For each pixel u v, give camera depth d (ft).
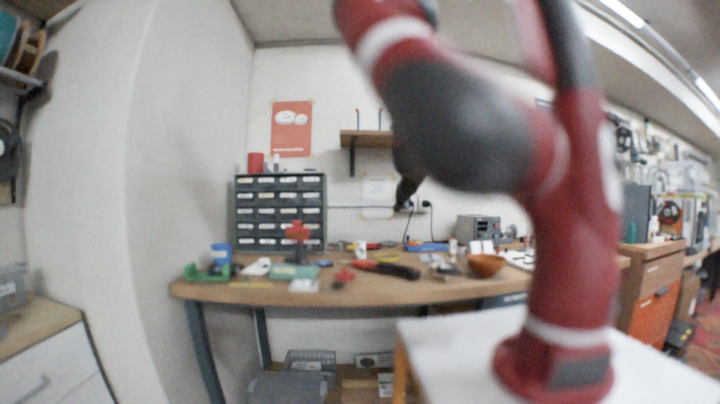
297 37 3.644
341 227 4.029
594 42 2.596
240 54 3.181
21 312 0.842
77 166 1.276
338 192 3.991
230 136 3.221
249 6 2.679
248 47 3.433
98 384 1.229
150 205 1.663
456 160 0.597
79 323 1.228
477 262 2.111
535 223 0.945
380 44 0.757
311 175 3.470
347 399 2.629
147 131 1.555
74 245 1.311
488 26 3.065
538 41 0.687
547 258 0.849
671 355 2.066
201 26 2.013
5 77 0.655
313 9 2.941
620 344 0.851
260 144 3.852
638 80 3.048
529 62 0.655
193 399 1.850
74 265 1.319
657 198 3.505
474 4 2.626
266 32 3.390
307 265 2.164
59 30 1.100
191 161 2.286
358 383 2.942
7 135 0.896
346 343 4.166
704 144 4.414
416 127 0.648
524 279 2.007
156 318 1.613
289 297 1.864
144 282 1.533
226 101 2.976
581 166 0.736
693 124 3.549
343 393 2.740
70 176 1.273
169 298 1.841
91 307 1.354
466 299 2.110
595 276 0.673
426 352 1.185
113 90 1.269
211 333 2.521
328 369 3.900
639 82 3.096
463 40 3.579
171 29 1.553
